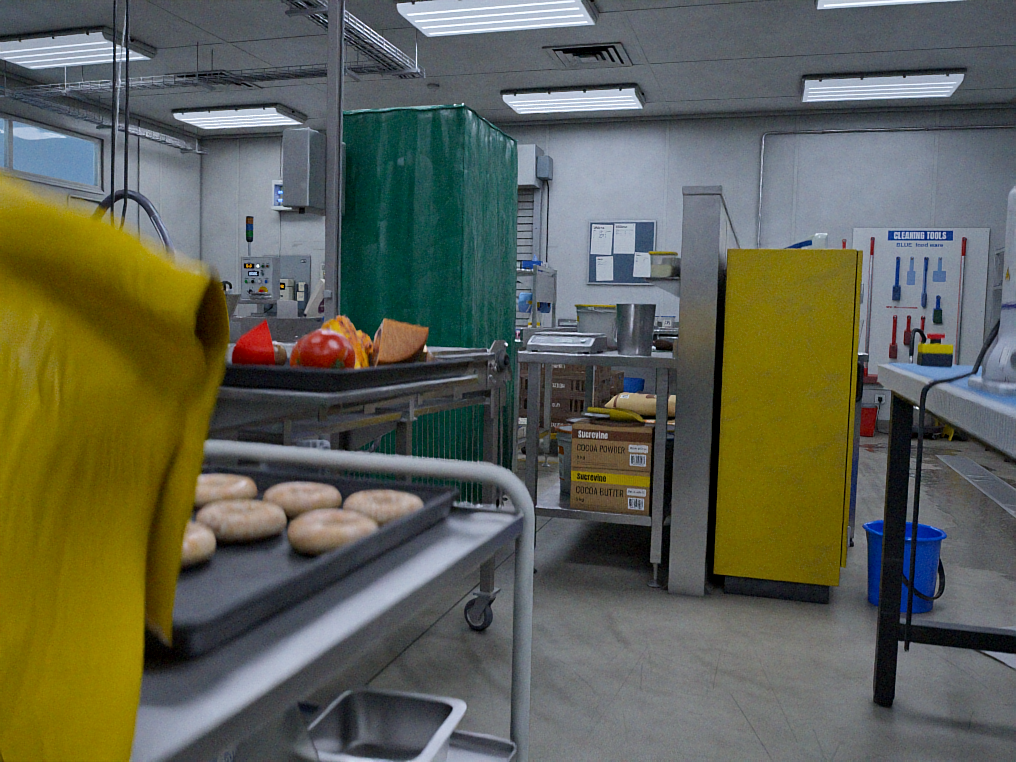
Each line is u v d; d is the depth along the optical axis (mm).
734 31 5936
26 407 321
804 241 3101
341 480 1061
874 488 5215
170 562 370
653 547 3166
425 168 3310
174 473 365
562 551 3633
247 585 731
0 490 312
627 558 3549
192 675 553
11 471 315
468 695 2221
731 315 3040
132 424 351
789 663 2479
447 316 3320
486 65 6910
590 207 8725
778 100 7737
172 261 315
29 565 315
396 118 3338
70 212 316
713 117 8309
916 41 6012
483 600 2654
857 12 5495
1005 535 4084
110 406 343
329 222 3221
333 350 1294
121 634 342
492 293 3627
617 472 3214
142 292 313
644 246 8570
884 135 7897
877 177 7937
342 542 813
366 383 1365
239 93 7968
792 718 2129
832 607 2984
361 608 691
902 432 2156
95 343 342
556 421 6098
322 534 813
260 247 9844
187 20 5973
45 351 331
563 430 3516
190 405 354
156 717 494
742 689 2295
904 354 7953
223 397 1395
